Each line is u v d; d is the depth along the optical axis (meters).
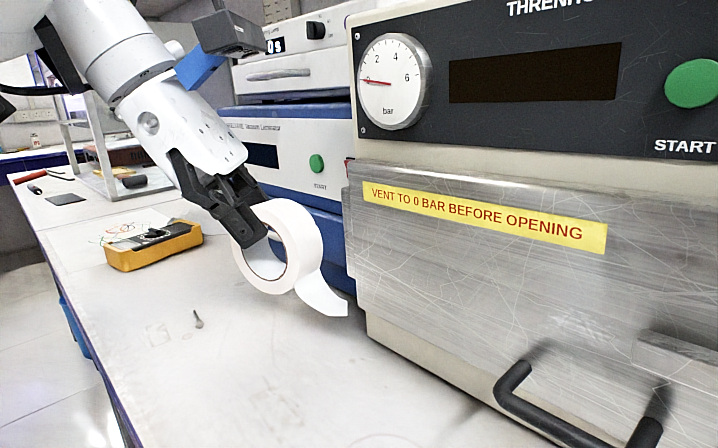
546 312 0.230
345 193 0.345
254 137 0.562
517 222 0.229
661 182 0.193
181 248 0.683
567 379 0.231
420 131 0.290
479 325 0.269
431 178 0.267
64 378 1.646
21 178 1.401
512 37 0.226
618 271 0.197
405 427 0.306
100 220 0.905
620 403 0.212
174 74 0.373
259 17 1.176
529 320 0.240
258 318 0.468
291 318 0.463
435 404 0.325
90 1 0.337
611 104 0.199
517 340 0.250
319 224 0.476
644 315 0.193
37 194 1.217
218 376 0.376
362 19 0.305
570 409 0.235
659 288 0.185
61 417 1.442
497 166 0.254
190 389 0.362
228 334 0.441
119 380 0.381
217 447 0.301
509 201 0.230
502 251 0.241
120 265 0.617
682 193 0.188
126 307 0.515
